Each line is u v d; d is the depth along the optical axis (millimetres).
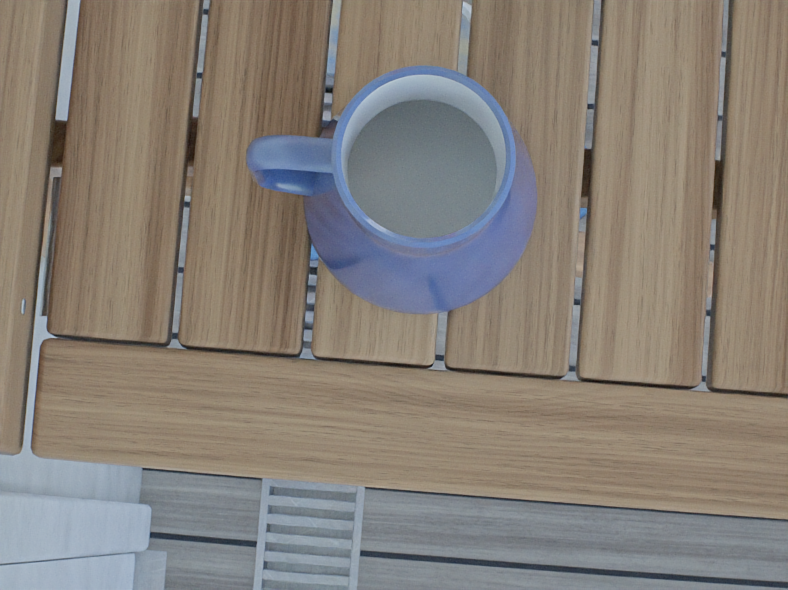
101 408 866
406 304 855
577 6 885
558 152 879
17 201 841
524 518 1637
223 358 869
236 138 879
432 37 884
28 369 879
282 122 880
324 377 868
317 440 865
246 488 1640
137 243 874
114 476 1484
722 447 865
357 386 867
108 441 865
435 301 853
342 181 775
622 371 869
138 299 872
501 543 1635
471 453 865
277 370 868
